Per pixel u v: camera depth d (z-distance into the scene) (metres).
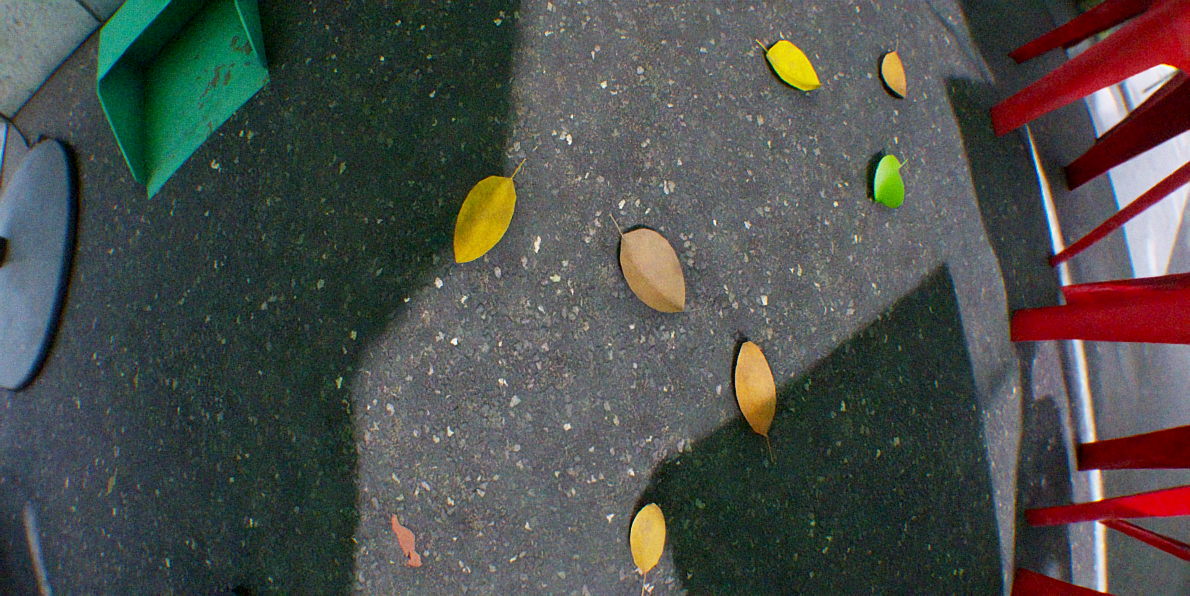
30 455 0.340
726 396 0.474
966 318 0.533
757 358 0.472
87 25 0.431
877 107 0.566
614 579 0.434
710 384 0.474
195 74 0.460
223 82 0.463
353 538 0.411
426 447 0.435
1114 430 0.566
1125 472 0.556
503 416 0.448
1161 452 0.338
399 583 0.410
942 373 0.512
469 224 0.466
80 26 0.420
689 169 0.510
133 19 0.357
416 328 0.452
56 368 0.371
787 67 0.549
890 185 0.540
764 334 0.490
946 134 0.583
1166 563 0.546
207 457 0.399
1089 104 0.735
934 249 0.541
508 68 0.507
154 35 0.434
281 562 0.395
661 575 0.439
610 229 0.489
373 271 0.455
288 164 0.462
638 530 0.440
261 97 0.471
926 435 0.495
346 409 0.431
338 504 0.415
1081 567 0.500
